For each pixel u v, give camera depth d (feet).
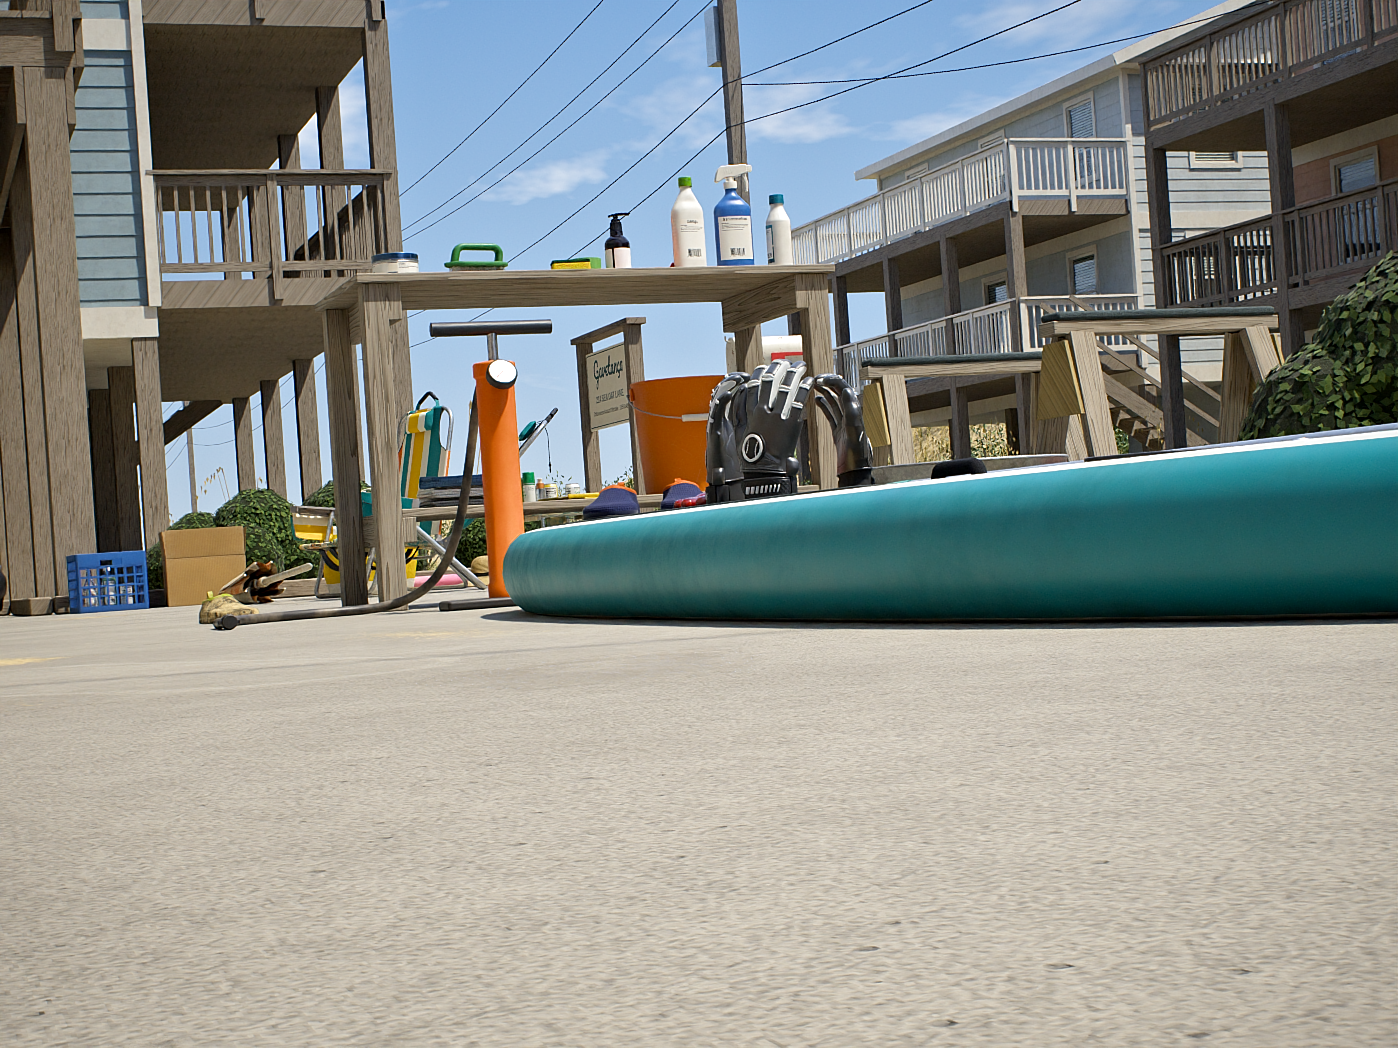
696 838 2.281
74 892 2.198
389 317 16.893
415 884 2.088
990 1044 1.275
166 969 1.717
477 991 1.541
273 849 2.437
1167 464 6.241
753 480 10.385
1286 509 5.775
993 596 6.897
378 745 3.808
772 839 2.233
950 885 1.862
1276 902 1.674
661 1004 1.453
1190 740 2.934
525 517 30.027
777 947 1.630
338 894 2.058
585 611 10.853
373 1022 1.459
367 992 1.565
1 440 50.994
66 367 35.357
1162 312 21.373
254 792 3.112
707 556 8.861
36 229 35.262
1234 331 22.003
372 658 7.751
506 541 15.484
